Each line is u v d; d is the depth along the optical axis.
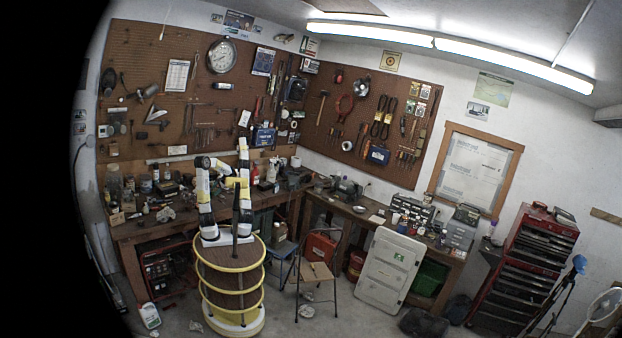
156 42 1.618
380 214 2.941
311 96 3.681
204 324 1.694
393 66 3.159
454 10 1.290
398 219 2.837
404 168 3.175
